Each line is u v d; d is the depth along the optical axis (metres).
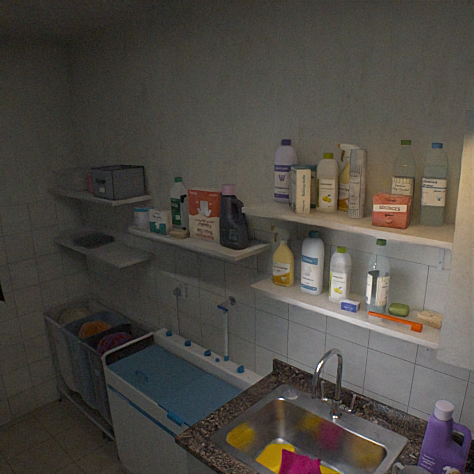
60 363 2.989
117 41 2.351
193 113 2.043
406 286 1.484
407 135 1.366
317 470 1.535
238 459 1.462
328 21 1.461
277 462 1.598
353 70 1.443
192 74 1.991
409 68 1.308
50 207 2.889
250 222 1.940
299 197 1.472
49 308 2.962
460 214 0.999
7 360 2.815
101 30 2.441
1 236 2.660
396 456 1.437
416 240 1.182
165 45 2.078
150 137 2.316
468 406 1.401
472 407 1.391
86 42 2.582
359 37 1.398
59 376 3.149
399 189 1.331
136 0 1.904
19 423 2.868
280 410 1.821
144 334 2.694
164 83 2.143
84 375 2.699
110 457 2.582
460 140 1.252
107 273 2.994
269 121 1.744
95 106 2.651
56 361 3.111
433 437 1.290
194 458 1.593
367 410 1.684
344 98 1.492
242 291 2.073
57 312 3.002
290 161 1.633
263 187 1.844
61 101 2.804
